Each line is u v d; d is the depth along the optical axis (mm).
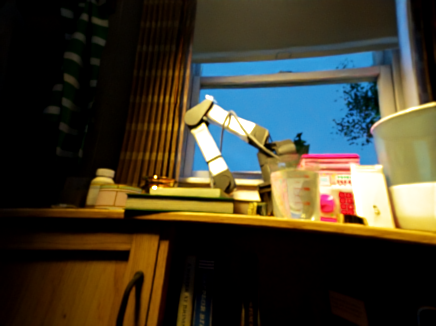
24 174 1002
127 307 448
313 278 753
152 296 451
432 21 879
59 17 1237
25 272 498
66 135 998
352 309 621
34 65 1166
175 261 528
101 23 1086
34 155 1024
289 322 729
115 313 456
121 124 1026
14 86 1089
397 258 749
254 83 1103
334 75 1044
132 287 427
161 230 489
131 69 1108
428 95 852
